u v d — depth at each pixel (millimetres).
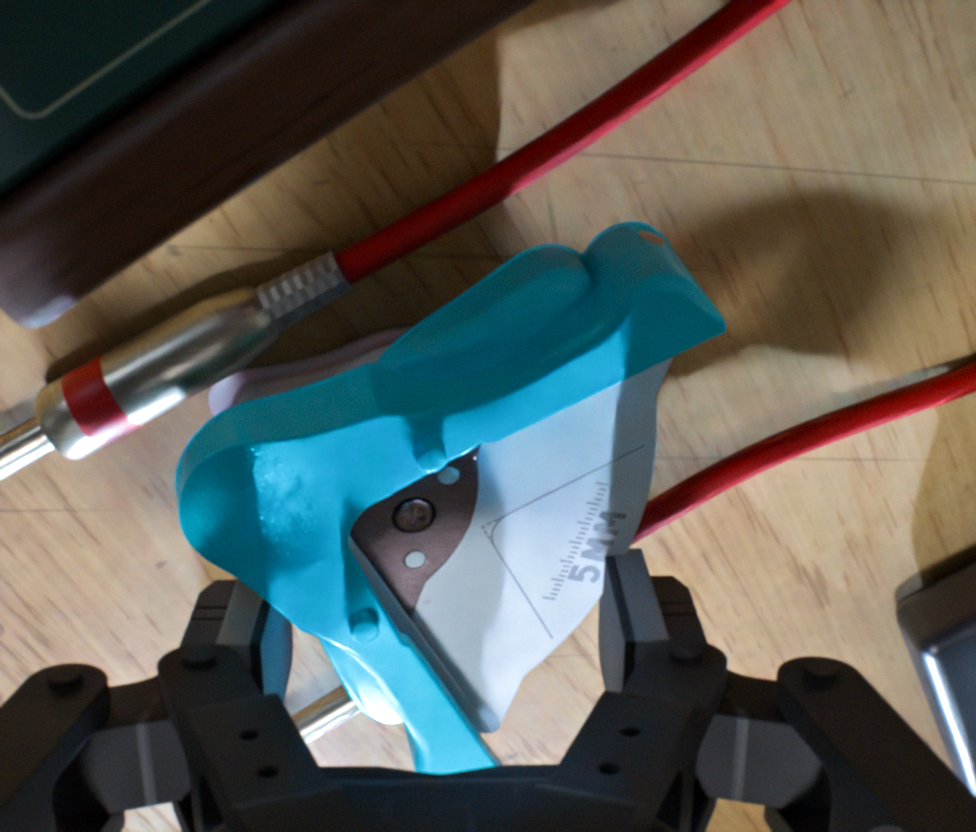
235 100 125
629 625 215
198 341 219
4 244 128
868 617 298
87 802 197
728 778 200
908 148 238
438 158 223
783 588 288
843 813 177
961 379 261
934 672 285
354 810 155
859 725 184
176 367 219
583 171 229
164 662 202
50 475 240
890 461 275
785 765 196
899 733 182
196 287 227
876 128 235
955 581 288
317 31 123
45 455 238
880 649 304
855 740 180
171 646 266
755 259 244
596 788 163
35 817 175
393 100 216
